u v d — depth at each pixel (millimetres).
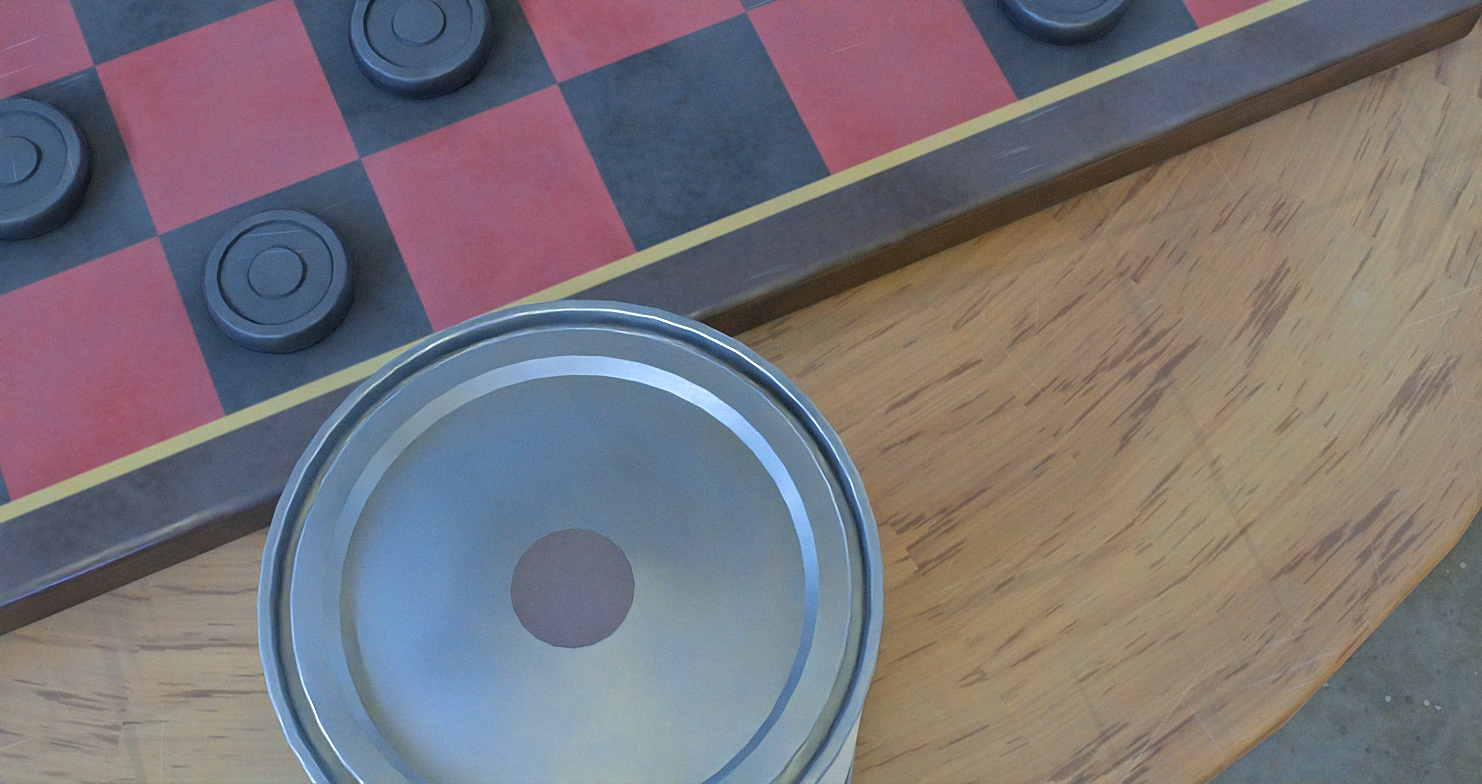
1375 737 1155
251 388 431
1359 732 1156
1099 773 417
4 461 424
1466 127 477
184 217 446
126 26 465
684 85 461
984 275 461
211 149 453
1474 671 1171
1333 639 429
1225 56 465
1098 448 445
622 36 466
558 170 452
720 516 345
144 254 443
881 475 442
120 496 421
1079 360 453
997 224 461
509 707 332
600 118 457
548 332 355
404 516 345
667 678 334
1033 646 427
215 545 430
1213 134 469
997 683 424
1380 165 473
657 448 349
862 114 458
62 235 444
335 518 341
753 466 349
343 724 328
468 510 345
